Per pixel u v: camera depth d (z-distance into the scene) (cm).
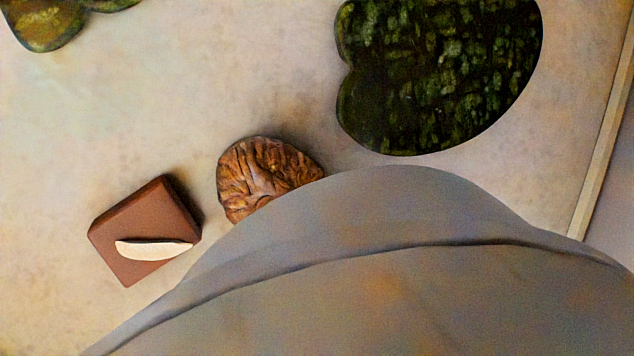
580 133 19.0
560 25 17.9
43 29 14.1
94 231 15.0
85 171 15.8
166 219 15.3
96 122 15.6
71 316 16.6
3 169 15.2
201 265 7.8
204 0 15.4
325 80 16.7
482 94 17.2
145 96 15.6
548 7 17.7
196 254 17.0
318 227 6.5
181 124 16.1
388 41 16.2
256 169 14.7
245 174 14.8
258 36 16.0
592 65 18.5
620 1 18.2
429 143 17.2
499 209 6.5
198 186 16.6
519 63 17.2
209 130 16.3
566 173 19.2
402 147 17.0
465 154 18.2
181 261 17.0
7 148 15.1
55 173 15.6
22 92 14.9
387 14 16.0
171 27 15.4
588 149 19.2
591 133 19.1
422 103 16.8
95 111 15.5
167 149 16.2
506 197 18.9
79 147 15.6
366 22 15.9
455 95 17.0
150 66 15.5
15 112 15.0
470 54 16.8
